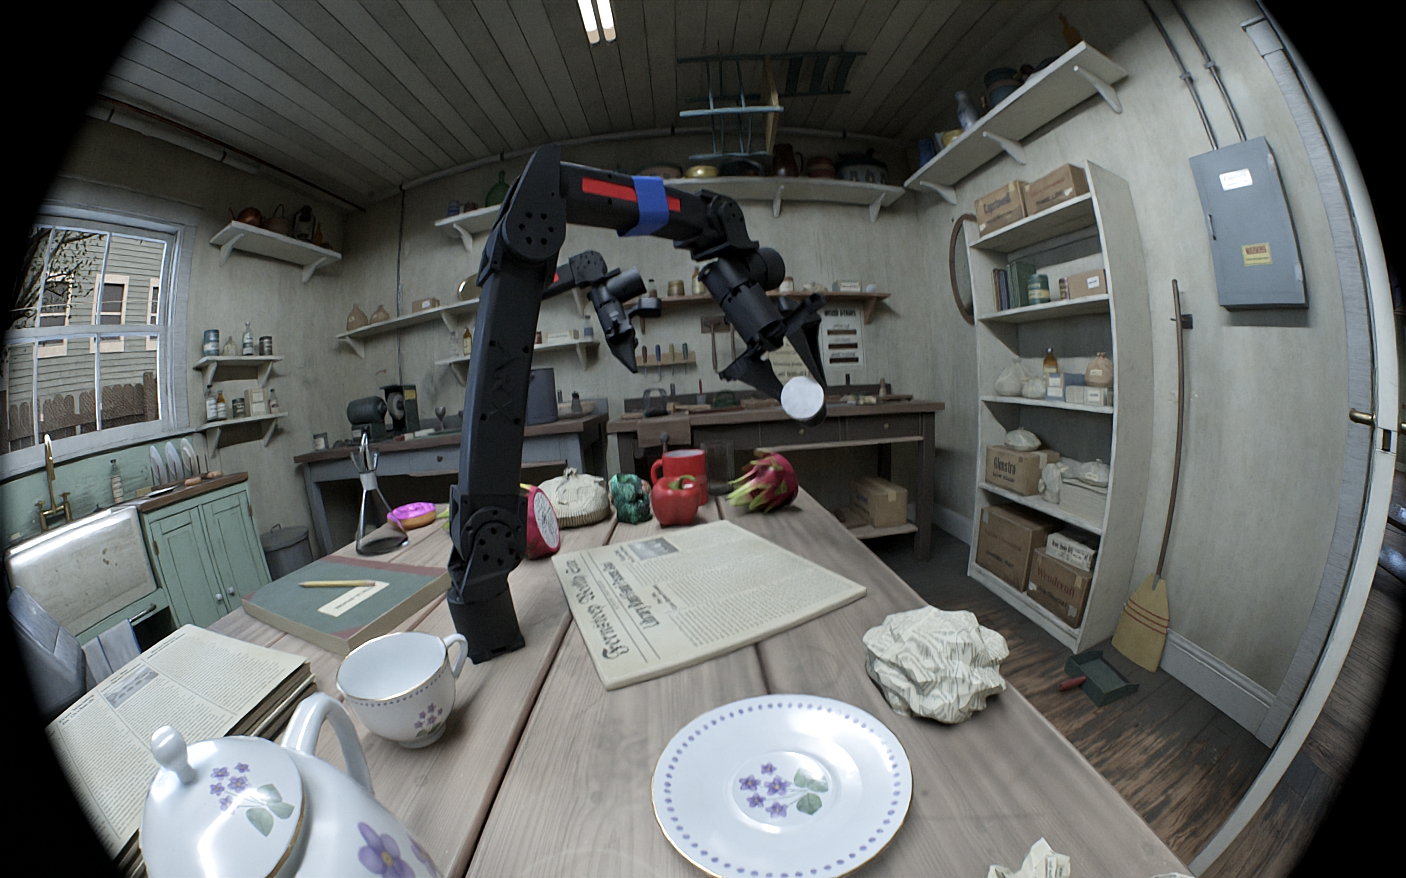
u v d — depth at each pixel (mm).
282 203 1517
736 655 336
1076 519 1212
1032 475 1534
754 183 2148
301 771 74
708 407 2294
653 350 2538
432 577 450
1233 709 469
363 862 58
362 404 1996
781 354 2577
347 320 2184
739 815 173
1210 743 455
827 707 237
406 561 555
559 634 379
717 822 167
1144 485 1040
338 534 2304
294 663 223
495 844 150
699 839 153
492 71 1354
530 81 1516
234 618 309
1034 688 1060
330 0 491
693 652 329
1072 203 977
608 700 284
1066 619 1234
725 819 170
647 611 401
